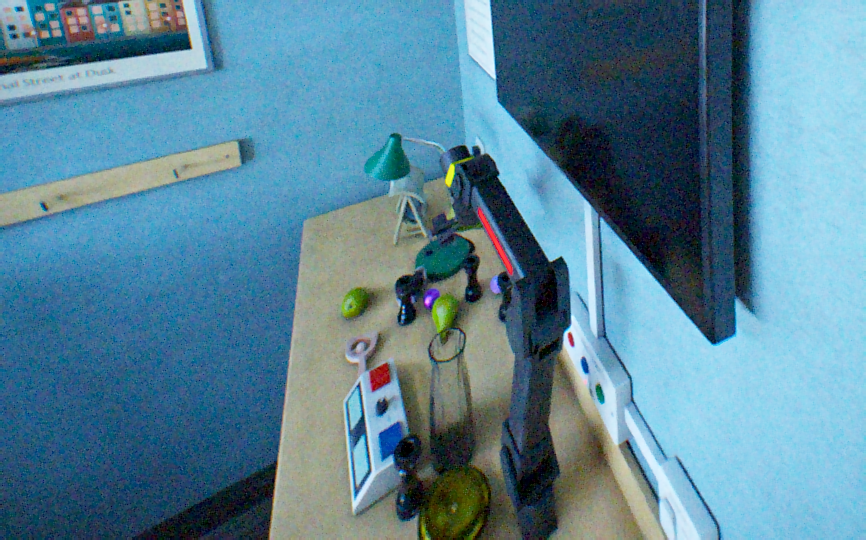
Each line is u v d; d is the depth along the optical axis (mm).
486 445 984
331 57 1677
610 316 916
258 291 1702
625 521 871
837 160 449
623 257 840
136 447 1636
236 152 1590
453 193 926
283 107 1642
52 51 1394
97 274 1523
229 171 1610
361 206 1734
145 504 1673
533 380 774
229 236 1640
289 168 1678
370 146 1776
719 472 680
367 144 1771
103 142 1476
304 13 1624
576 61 747
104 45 1431
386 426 977
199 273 1624
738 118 549
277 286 1723
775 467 584
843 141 441
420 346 1189
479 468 950
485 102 1579
